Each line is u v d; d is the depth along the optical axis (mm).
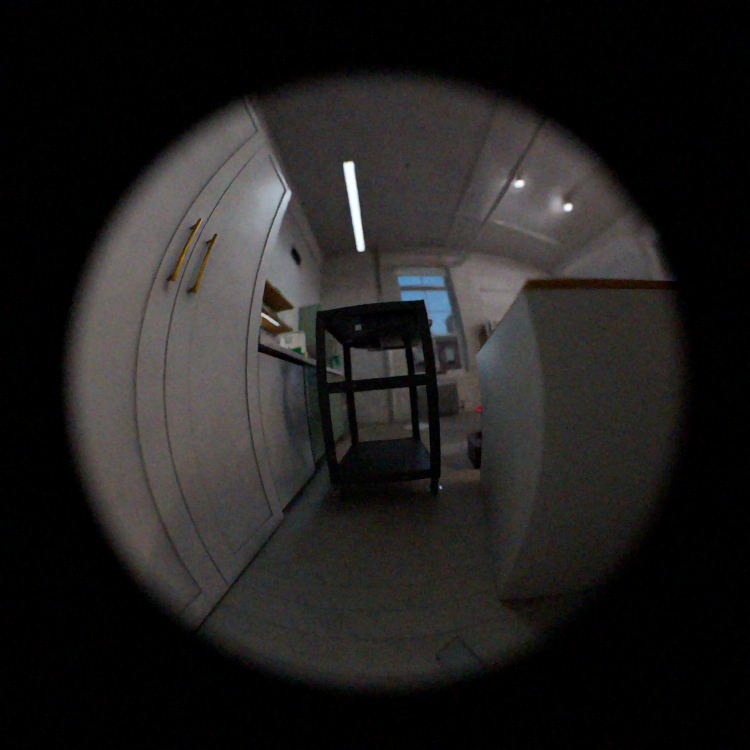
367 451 1212
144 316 166
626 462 108
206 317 378
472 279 3613
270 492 603
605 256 1886
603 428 146
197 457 307
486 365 670
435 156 1258
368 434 2549
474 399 3455
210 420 389
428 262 3656
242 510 412
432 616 185
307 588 280
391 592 281
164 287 204
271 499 592
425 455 1012
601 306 144
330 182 1718
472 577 276
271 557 379
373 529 607
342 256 3710
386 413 3480
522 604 134
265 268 681
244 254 509
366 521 668
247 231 484
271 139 725
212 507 297
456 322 3739
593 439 155
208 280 357
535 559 165
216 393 431
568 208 1234
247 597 191
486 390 722
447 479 980
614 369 138
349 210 2431
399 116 695
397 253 3685
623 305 117
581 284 161
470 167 1331
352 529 609
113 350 106
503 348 406
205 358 387
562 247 2412
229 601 156
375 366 3535
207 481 316
